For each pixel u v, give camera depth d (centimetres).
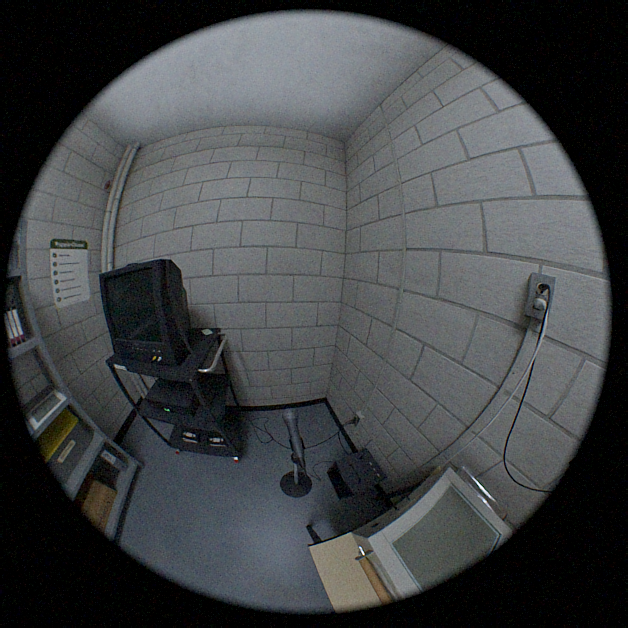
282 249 98.2
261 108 31.5
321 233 102.3
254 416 123.3
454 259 33.0
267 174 75.5
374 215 72.8
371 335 86.3
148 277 32.0
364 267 90.5
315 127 58.3
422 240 45.9
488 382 18.1
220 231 80.9
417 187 38.0
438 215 34.2
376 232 74.4
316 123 53.1
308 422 124.4
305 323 118.9
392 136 32.8
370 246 81.9
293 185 84.3
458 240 29.3
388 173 50.3
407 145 29.1
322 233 102.5
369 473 44.3
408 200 46.0
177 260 75.1
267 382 124.6
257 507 31.8
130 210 39.1
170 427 70.1
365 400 85.8
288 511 32.5
